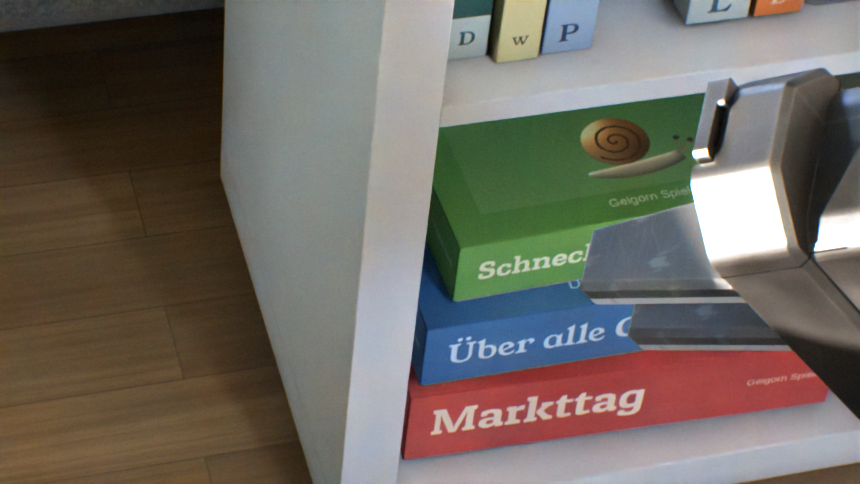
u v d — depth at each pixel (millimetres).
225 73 1645
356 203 1287
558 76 1252
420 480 1501
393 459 1443
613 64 1262
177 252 1675
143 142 1752
